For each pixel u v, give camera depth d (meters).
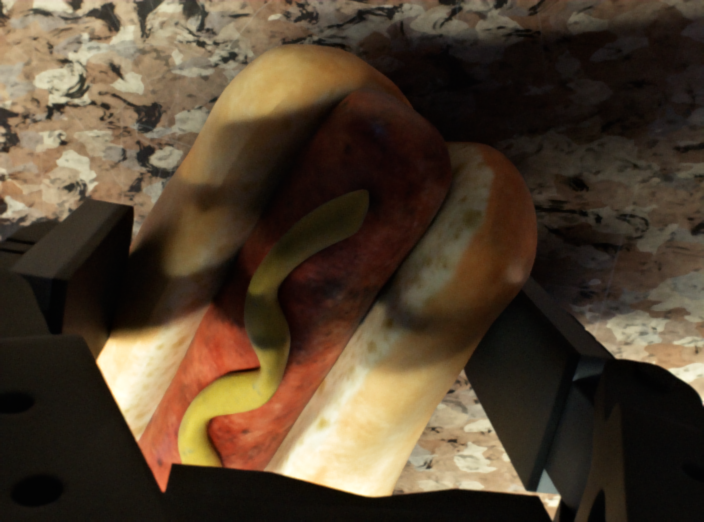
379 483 0.113
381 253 0.092
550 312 0.104
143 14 0.130
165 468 0.110
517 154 0.127
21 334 0.060
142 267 0.104
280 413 0.107
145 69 0.134
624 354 0.138
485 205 0.089
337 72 0.094
